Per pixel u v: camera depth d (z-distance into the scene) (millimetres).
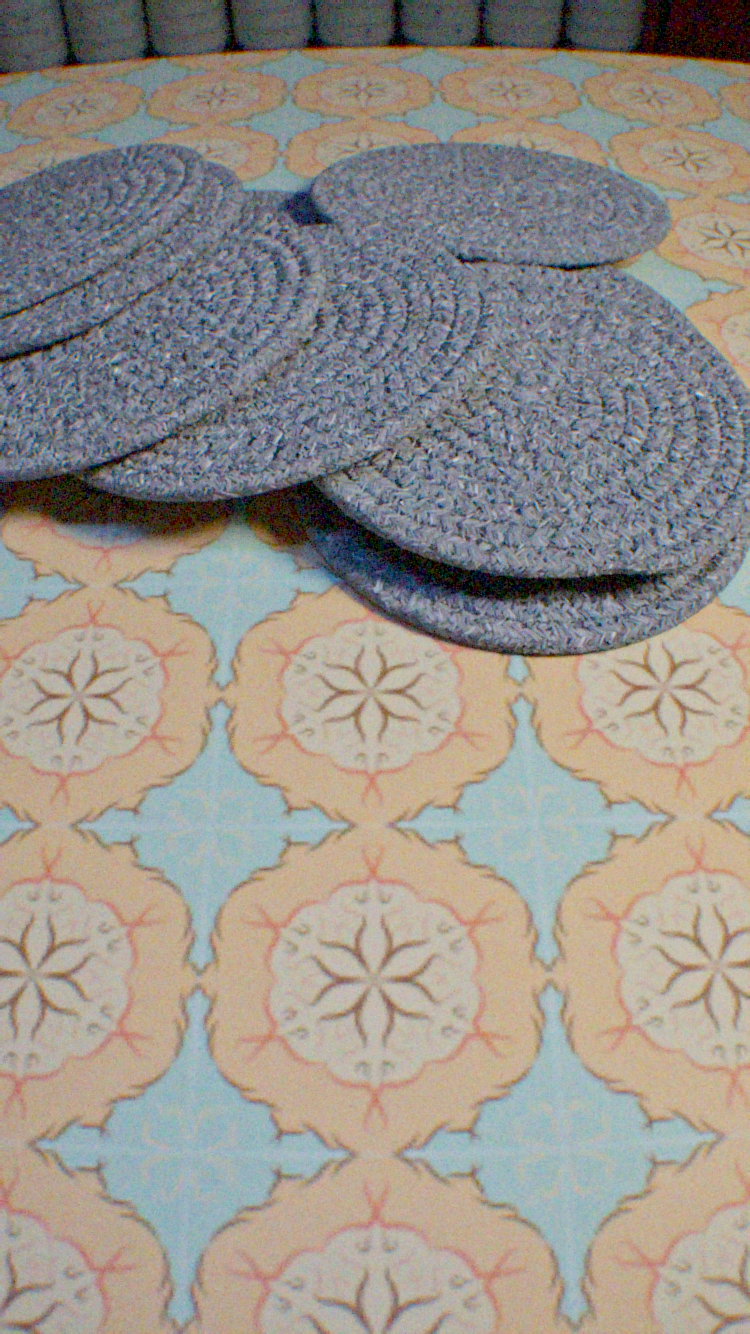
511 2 1414
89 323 387
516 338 386
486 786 305
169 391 347
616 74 622
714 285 462
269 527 369
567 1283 222
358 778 307
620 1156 240
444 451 347
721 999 263
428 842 294
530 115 577
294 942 277
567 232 437
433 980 270
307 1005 266
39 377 381
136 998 268
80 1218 233
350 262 402
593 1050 257
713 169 537
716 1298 217
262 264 393
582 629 329
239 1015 265
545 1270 224
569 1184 237
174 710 323
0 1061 257
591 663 331
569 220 448
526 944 275
